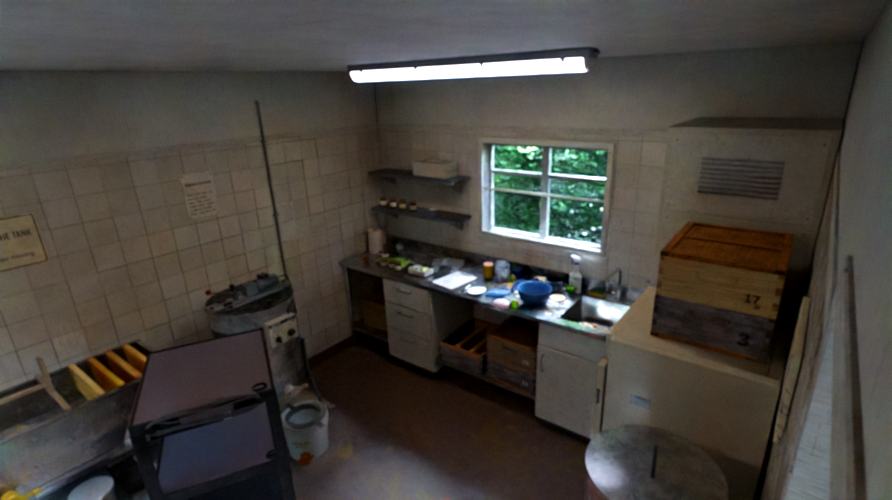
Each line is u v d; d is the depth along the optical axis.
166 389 2.183
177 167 3.041
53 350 2.701
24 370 2.614
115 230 2.833
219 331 2.990
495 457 3.154
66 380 2.720
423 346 3.887
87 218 2.713
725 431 1.817
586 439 3.256
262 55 1.886
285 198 3.704
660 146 2.938
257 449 2.343
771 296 1.707
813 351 0.800
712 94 2.699
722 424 1.816
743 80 2.594
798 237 2.091
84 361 2.773
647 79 2.878
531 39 1.569
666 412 1.941
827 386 0.619
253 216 3.518
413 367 4.164
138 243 2.944
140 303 3.015
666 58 2.785
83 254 2.729
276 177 3.610
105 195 2.761
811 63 2.406
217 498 2.667
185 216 3.135
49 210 2.572
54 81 2.496
